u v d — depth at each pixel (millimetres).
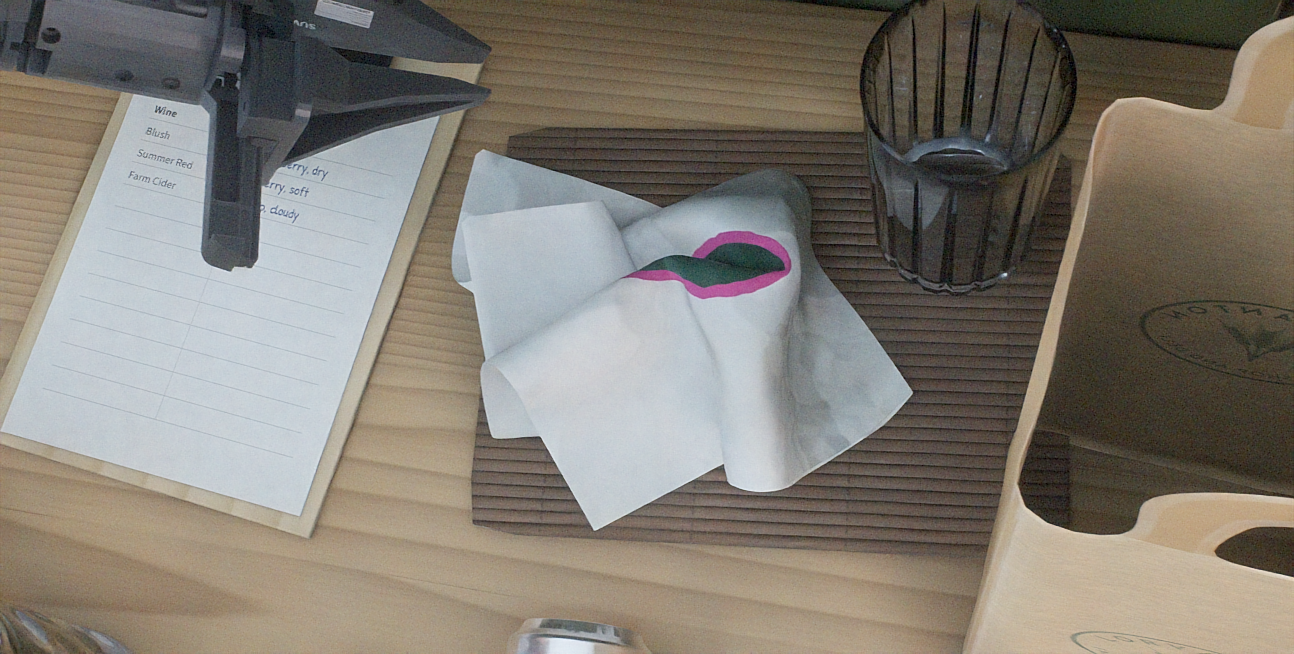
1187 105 799
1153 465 755
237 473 802
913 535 756
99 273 840
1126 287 571
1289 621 453
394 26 639
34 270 851
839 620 754
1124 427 718
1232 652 516
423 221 828
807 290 784
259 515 796
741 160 815
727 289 725
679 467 774
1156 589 462
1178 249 527
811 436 764
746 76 831
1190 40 810
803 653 752
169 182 849
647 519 773
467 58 656
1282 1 766
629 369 760
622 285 740
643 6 849
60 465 820
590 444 771
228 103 604
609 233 766
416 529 789
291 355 815
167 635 790
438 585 781
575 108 838
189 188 847
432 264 825
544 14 855
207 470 805
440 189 835
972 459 762
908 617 750
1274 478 732
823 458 763
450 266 823
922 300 785
